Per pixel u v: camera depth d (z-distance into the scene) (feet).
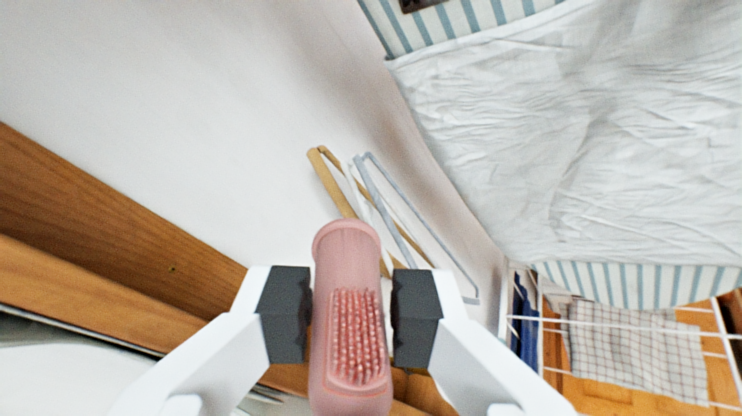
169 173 1.068
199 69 1.189
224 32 1.289
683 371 3.380
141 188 0.998
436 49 1.025
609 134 1.090
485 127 1.225
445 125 1.269
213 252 1.094
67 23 0.897
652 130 1.032
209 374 0.187
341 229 0.345
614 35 0.846
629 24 0.816
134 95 1.010
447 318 0.213
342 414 0.200
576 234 1.589
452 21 0.953
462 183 1.499
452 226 2.963
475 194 1.543
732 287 1.569
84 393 0.843
